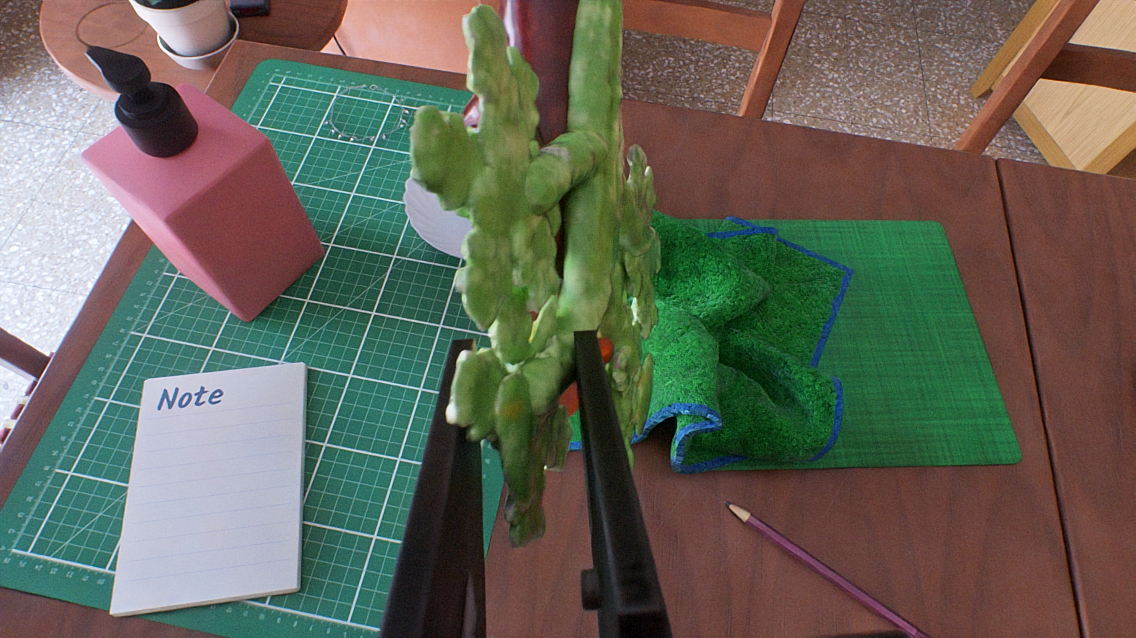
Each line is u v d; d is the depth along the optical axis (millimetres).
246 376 446
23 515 405
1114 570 427
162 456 418
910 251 534
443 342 474
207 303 479
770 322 492
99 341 461
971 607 412
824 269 516
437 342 474
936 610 410
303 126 560
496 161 111
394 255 506
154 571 387
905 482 447
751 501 436
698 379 403
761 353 447
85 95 1573
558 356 128
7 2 1706
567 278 143
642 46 1748
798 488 441
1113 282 532
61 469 419
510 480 114
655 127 583
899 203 558
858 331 497
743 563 417
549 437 132
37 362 752
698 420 394
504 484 432
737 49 1762
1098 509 445
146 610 378
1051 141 1548
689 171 562
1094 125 1440
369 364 463
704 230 532
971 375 485
